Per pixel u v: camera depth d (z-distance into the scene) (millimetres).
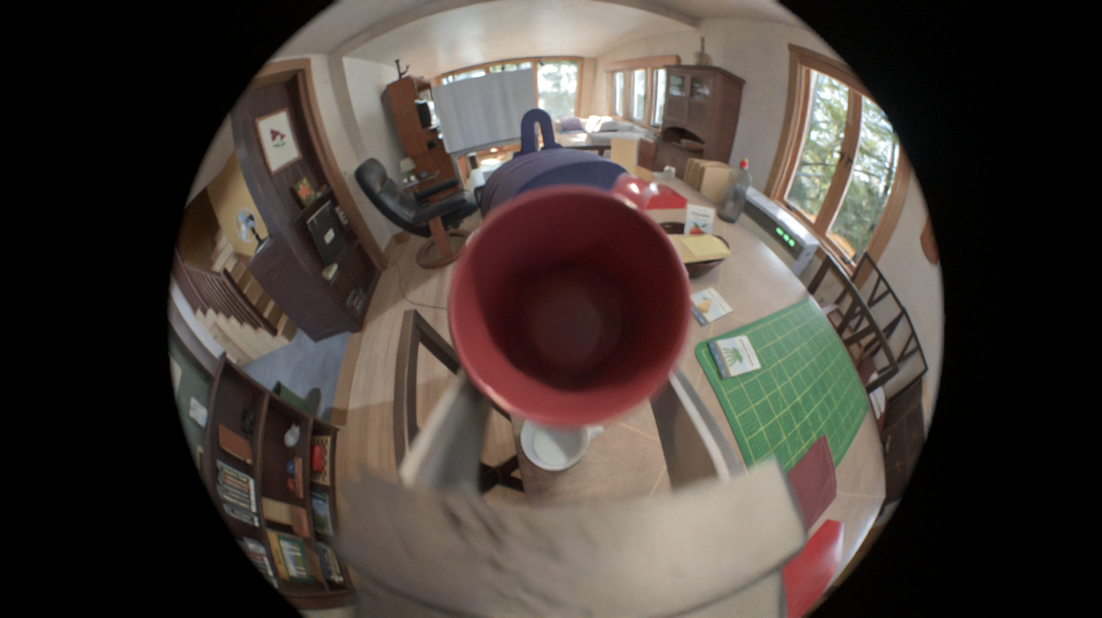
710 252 483
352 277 1562
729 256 476
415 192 2342
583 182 292
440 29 829
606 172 297
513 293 144
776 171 1095
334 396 1143
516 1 618
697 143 1757
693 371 395
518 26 1209
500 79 1326
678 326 72
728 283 529
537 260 134
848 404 254
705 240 516
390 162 1821
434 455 50
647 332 103
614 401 78
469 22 864
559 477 308
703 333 443
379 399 1147
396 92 1336
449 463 54
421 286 1733
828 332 392
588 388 110
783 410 309
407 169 1979
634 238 86
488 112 1562
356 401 1131
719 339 427
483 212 338
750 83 791
